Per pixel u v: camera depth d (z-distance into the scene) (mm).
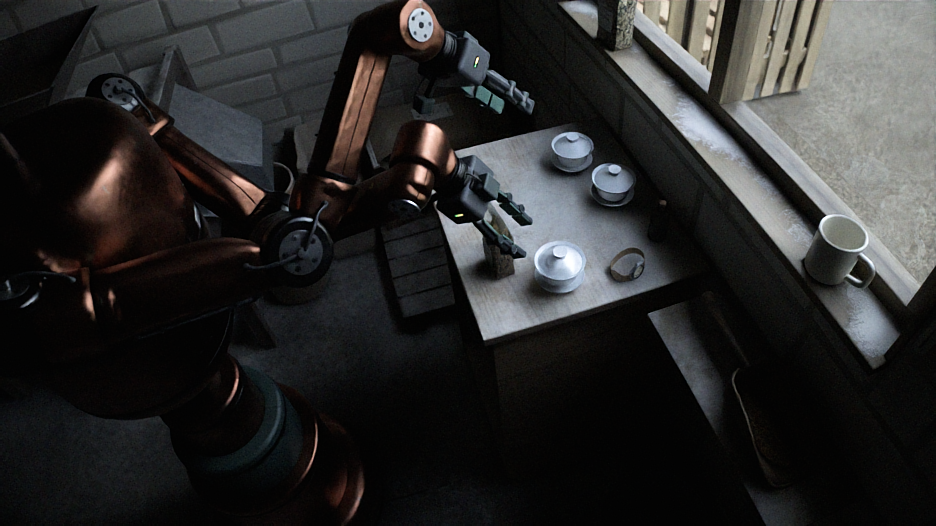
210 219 1890
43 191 653
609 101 1452
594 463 1775
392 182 811
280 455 1298
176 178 883
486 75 889
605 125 1529
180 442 1249
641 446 1796
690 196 1183
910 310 729
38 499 1774
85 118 762
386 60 841
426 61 837
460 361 2077
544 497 1718
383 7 780
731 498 1315
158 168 814
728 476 1311
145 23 1822
